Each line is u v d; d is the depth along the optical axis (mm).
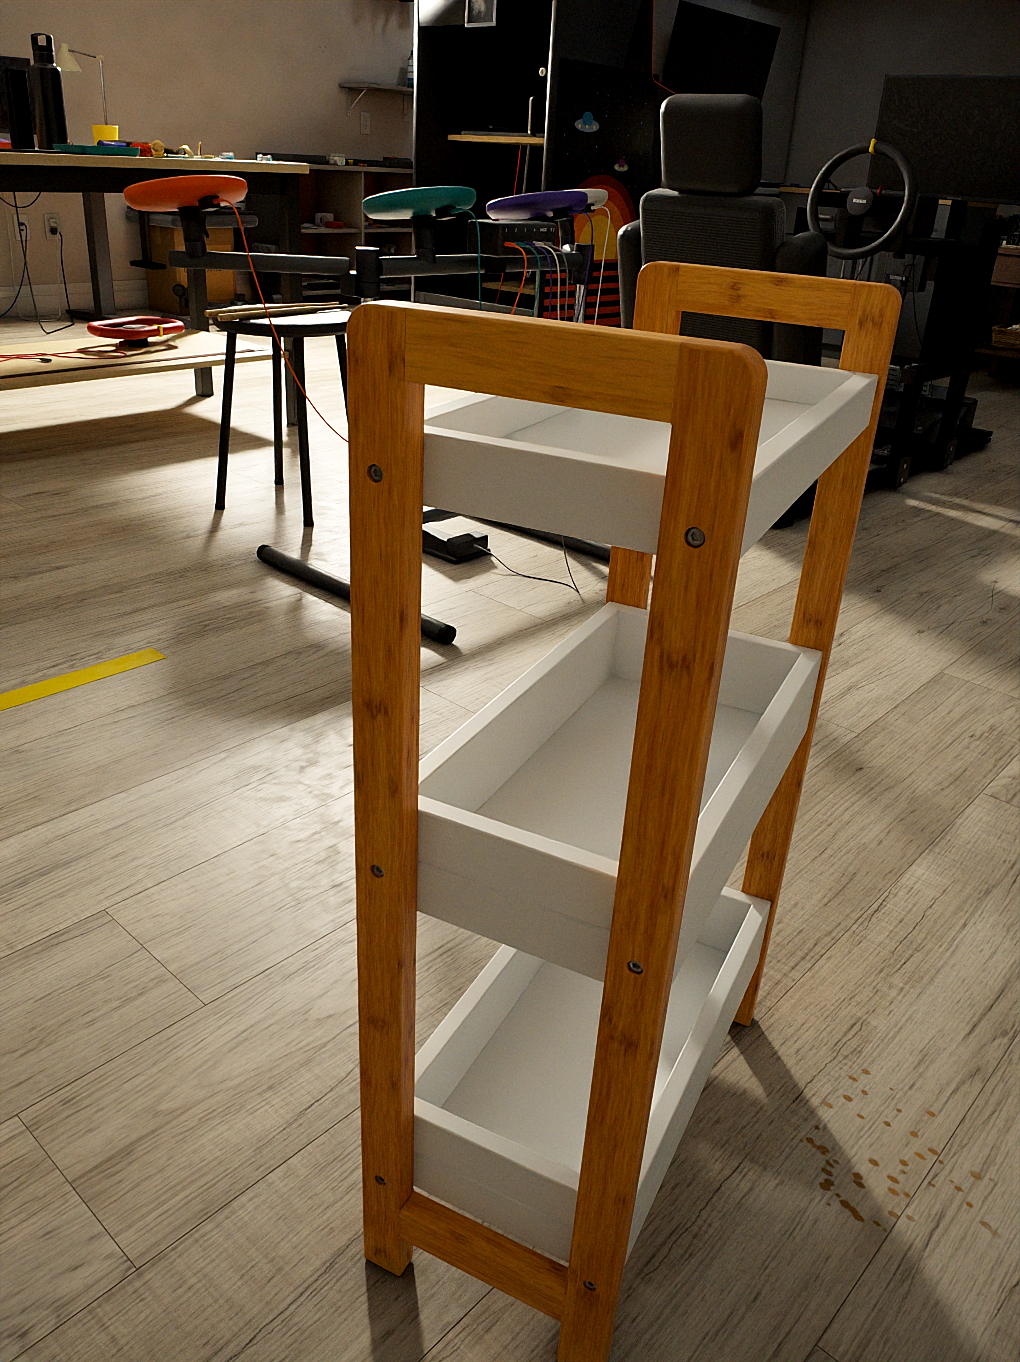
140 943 1093
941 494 2884
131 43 4852
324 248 5939
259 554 2109
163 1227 804
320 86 5664
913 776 1490
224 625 1832
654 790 505
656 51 7567
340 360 2375
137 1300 750
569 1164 768
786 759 806
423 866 626
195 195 1565
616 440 628
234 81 5292
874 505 2744
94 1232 796
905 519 2645
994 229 2798
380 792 590
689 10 7351
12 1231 792
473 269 1825
